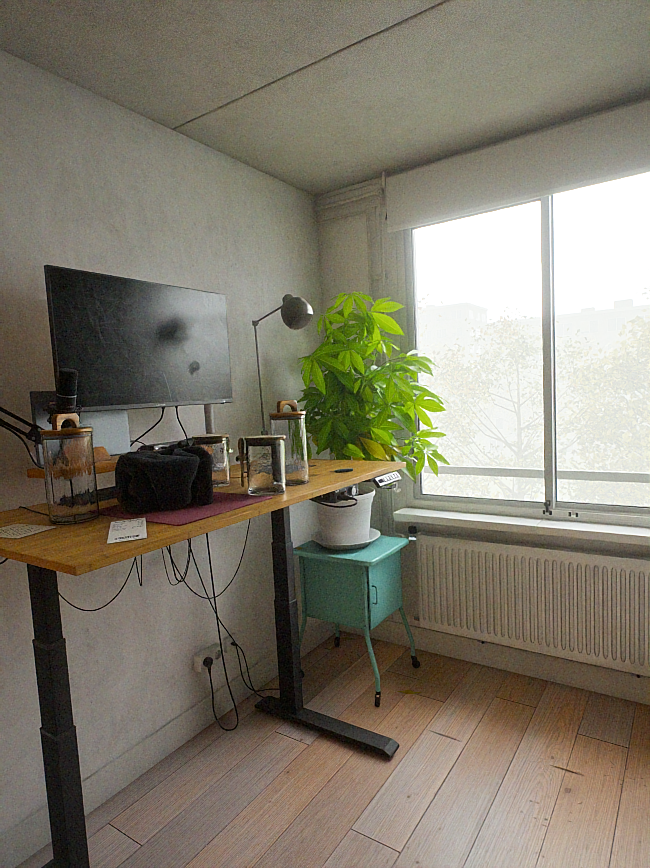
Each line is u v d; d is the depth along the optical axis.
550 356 2.404
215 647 2.322
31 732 1.707
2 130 1.621
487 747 2.091
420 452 2.359
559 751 2.047
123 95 1.891
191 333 1.971
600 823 1.707
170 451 1.513
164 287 1.869
